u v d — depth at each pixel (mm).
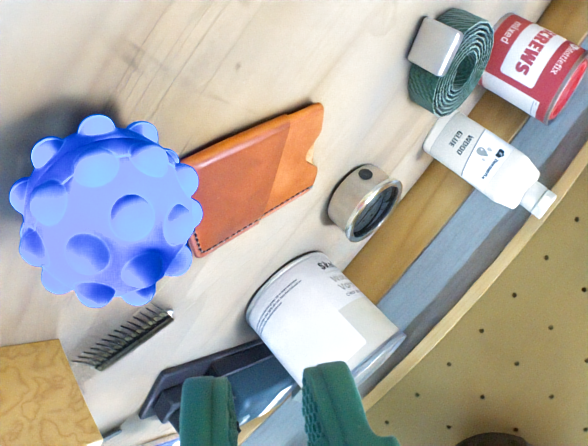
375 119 281
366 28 206
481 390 355
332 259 415
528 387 331
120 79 134
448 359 379
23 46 101
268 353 413
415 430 383
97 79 127
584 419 296
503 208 393
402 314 437
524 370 336
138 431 382
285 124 201
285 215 286
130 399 316
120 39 123
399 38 232
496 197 327
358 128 273
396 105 288
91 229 97
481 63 279
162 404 328
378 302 444
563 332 323
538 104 304
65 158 100
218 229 222
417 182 432
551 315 331
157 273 111
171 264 123
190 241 217
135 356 274
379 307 453
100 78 128
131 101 144
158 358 301
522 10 329
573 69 268
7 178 125
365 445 65
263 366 402
